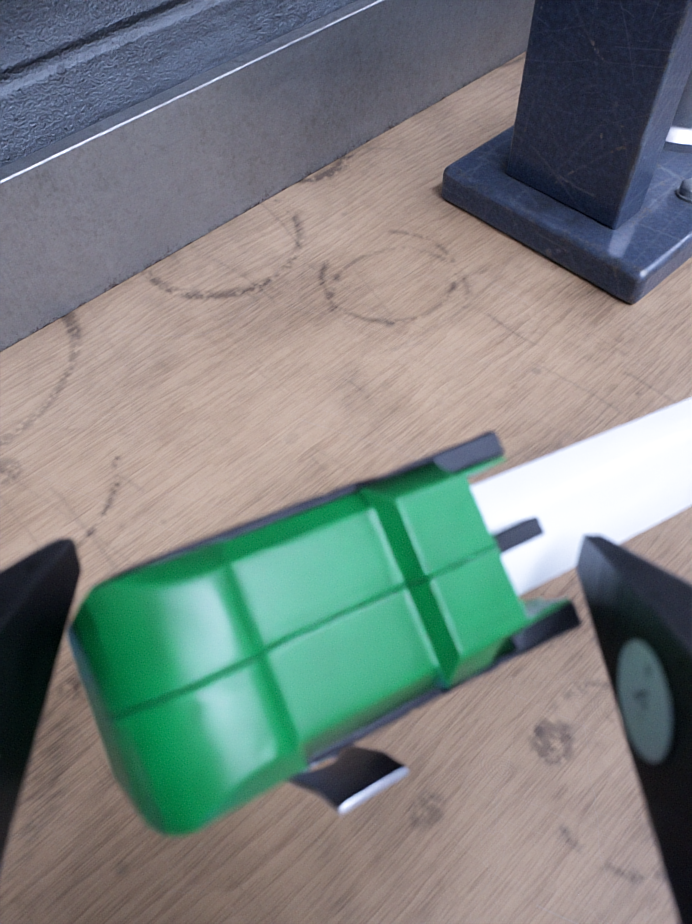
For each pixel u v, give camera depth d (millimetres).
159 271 431
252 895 239
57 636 89
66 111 372
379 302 404
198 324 402
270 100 420
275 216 456
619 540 113
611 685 86
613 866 238
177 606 74
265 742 73
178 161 401
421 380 368
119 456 350
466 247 427
